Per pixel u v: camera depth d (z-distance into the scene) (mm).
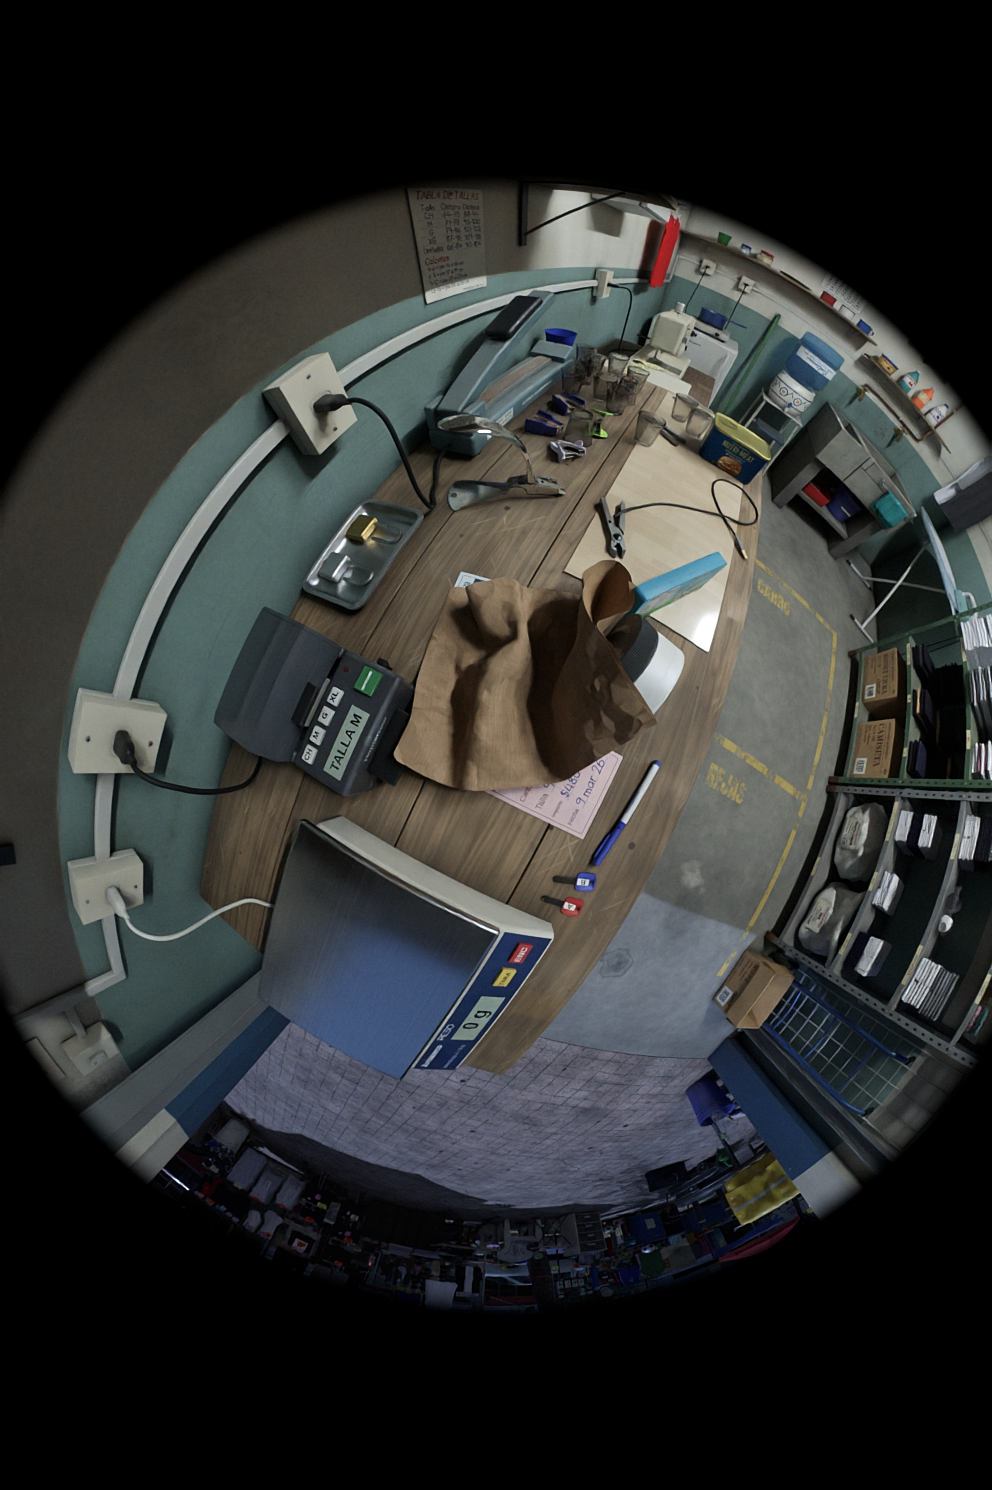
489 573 377
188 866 329
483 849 361
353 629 374
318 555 374
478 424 252
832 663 1268
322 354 124
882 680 976
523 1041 347
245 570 269
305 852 264
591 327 432
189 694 267
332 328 110
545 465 387
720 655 372
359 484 353
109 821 165
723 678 371
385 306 119
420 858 361
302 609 376
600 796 363
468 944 260
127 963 173
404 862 319
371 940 260
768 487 1331
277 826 362
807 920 1016
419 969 259
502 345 235
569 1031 1181
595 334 481
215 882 357
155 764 239
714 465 388
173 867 295
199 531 173
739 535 383
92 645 113
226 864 359
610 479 386
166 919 278
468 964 259
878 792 856
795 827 1226
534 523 381
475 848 361
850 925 801
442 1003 257
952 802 485
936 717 632
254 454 172
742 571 379
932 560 600
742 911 1208
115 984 134
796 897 1206
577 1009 1189
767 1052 844
